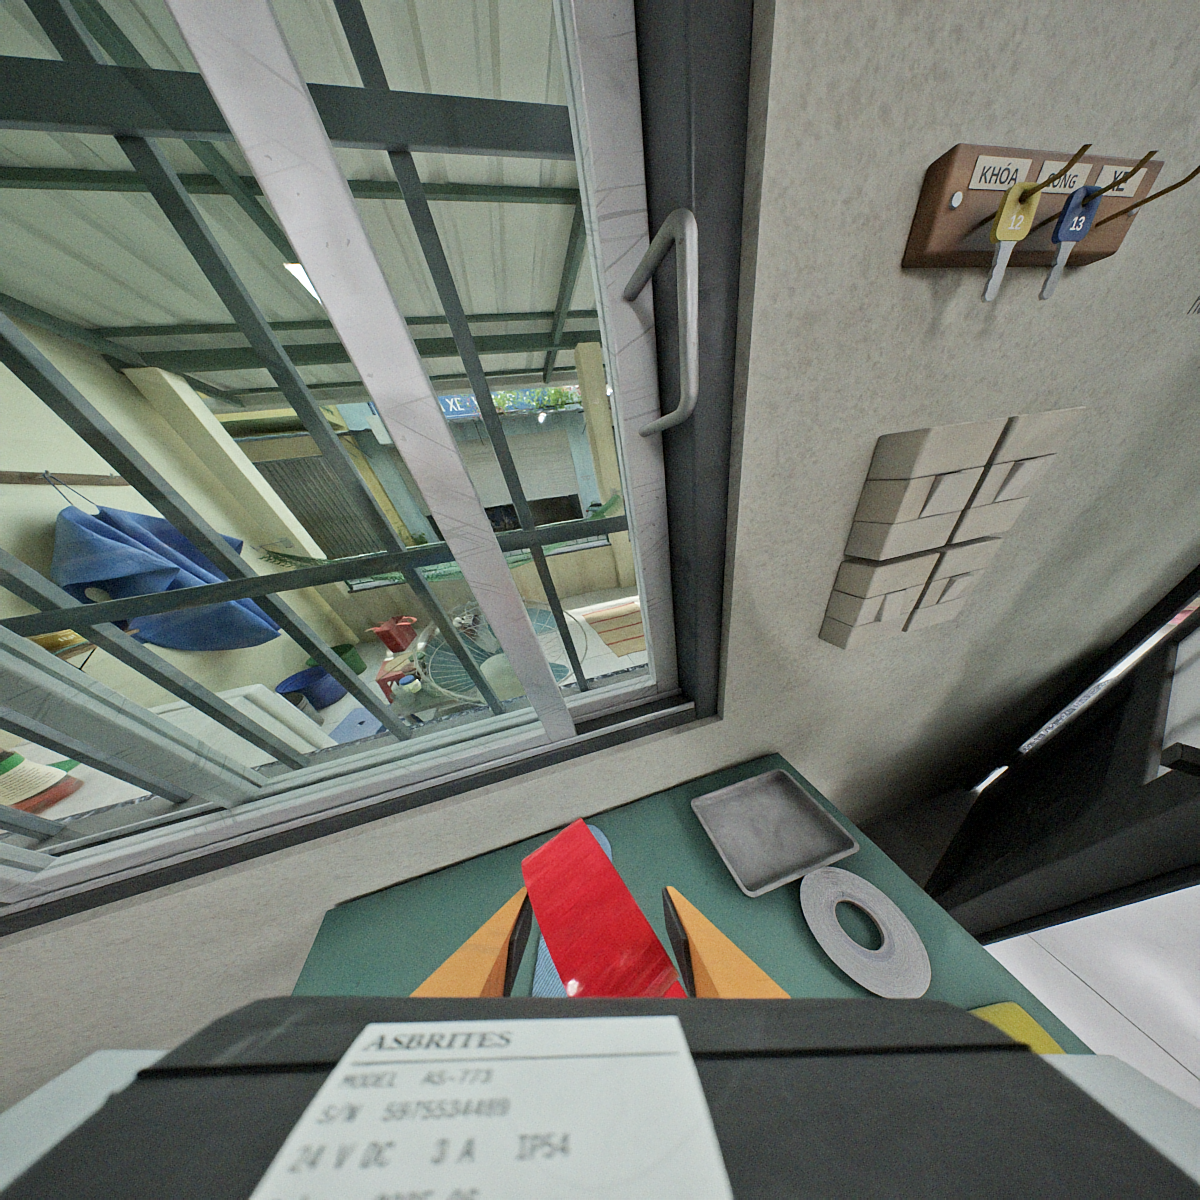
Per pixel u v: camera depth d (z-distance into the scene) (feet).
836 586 0.919
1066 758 2.160
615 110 0.450
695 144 0.412
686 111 0.400
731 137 0.417
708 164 0.425
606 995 0.274
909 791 2.719
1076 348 0.715
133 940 0.913
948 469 0.678
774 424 0.614
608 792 1.228
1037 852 1.427
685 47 0.373
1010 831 2.119
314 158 0.357
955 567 0.889
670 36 0.385
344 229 0.388
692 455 0.639
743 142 0.423
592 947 0.292
